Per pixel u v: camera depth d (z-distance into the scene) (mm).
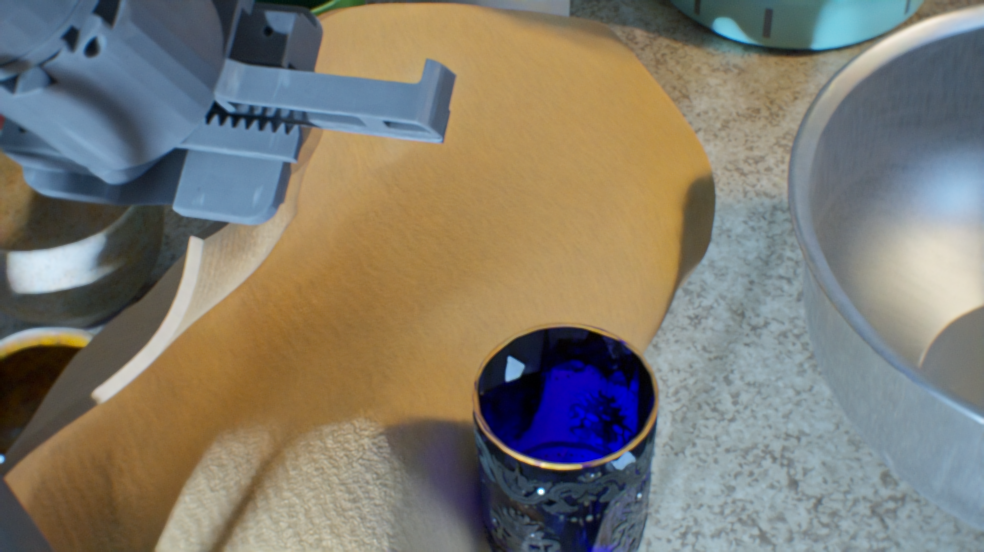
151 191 480
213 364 582
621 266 609
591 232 616
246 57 445
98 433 562
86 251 666
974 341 700
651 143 694
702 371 697
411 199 639
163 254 752
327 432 518
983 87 701
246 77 436
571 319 575
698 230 690
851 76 654
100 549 536
